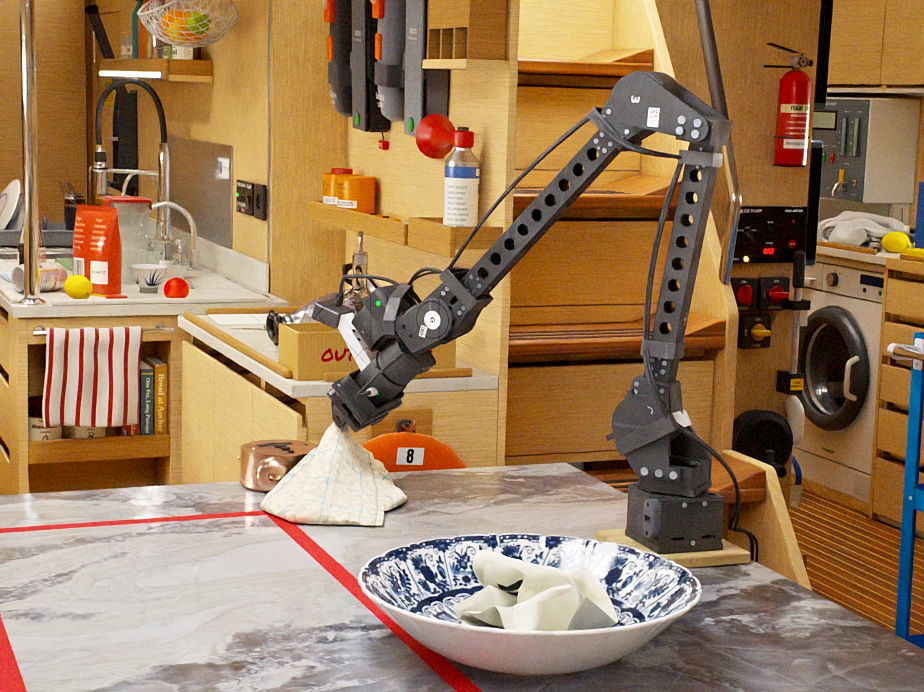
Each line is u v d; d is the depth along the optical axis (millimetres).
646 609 1780
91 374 3696
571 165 2125
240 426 3316
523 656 1602
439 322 2205
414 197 3471
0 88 5937
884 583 5111
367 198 3642
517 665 1620
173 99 4943
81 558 2040
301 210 4040
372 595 1662
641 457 2101
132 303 3758
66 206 5541
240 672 1661
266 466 2354
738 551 2105
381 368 2271
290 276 4054
